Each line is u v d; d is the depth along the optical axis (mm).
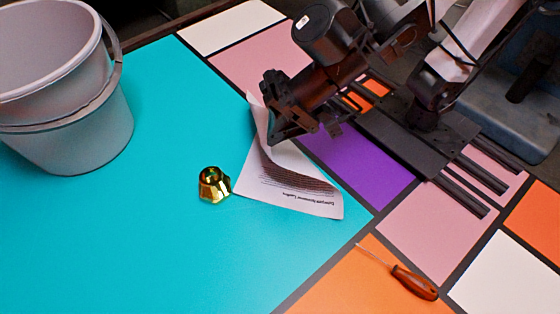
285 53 848
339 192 552
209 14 2381
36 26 592
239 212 575
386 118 672
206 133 686
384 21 374
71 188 607
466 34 474
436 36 2211
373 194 595
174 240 545
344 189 602
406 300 484
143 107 734
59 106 479
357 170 627
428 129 629
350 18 350
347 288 496
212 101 743
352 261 521
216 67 817
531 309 473
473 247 532
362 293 491
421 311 475
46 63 644
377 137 642
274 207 581
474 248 531
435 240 540
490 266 513
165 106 735
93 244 541
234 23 936
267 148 530
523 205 577
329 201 572
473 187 601
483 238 541
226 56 843
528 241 536
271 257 526
